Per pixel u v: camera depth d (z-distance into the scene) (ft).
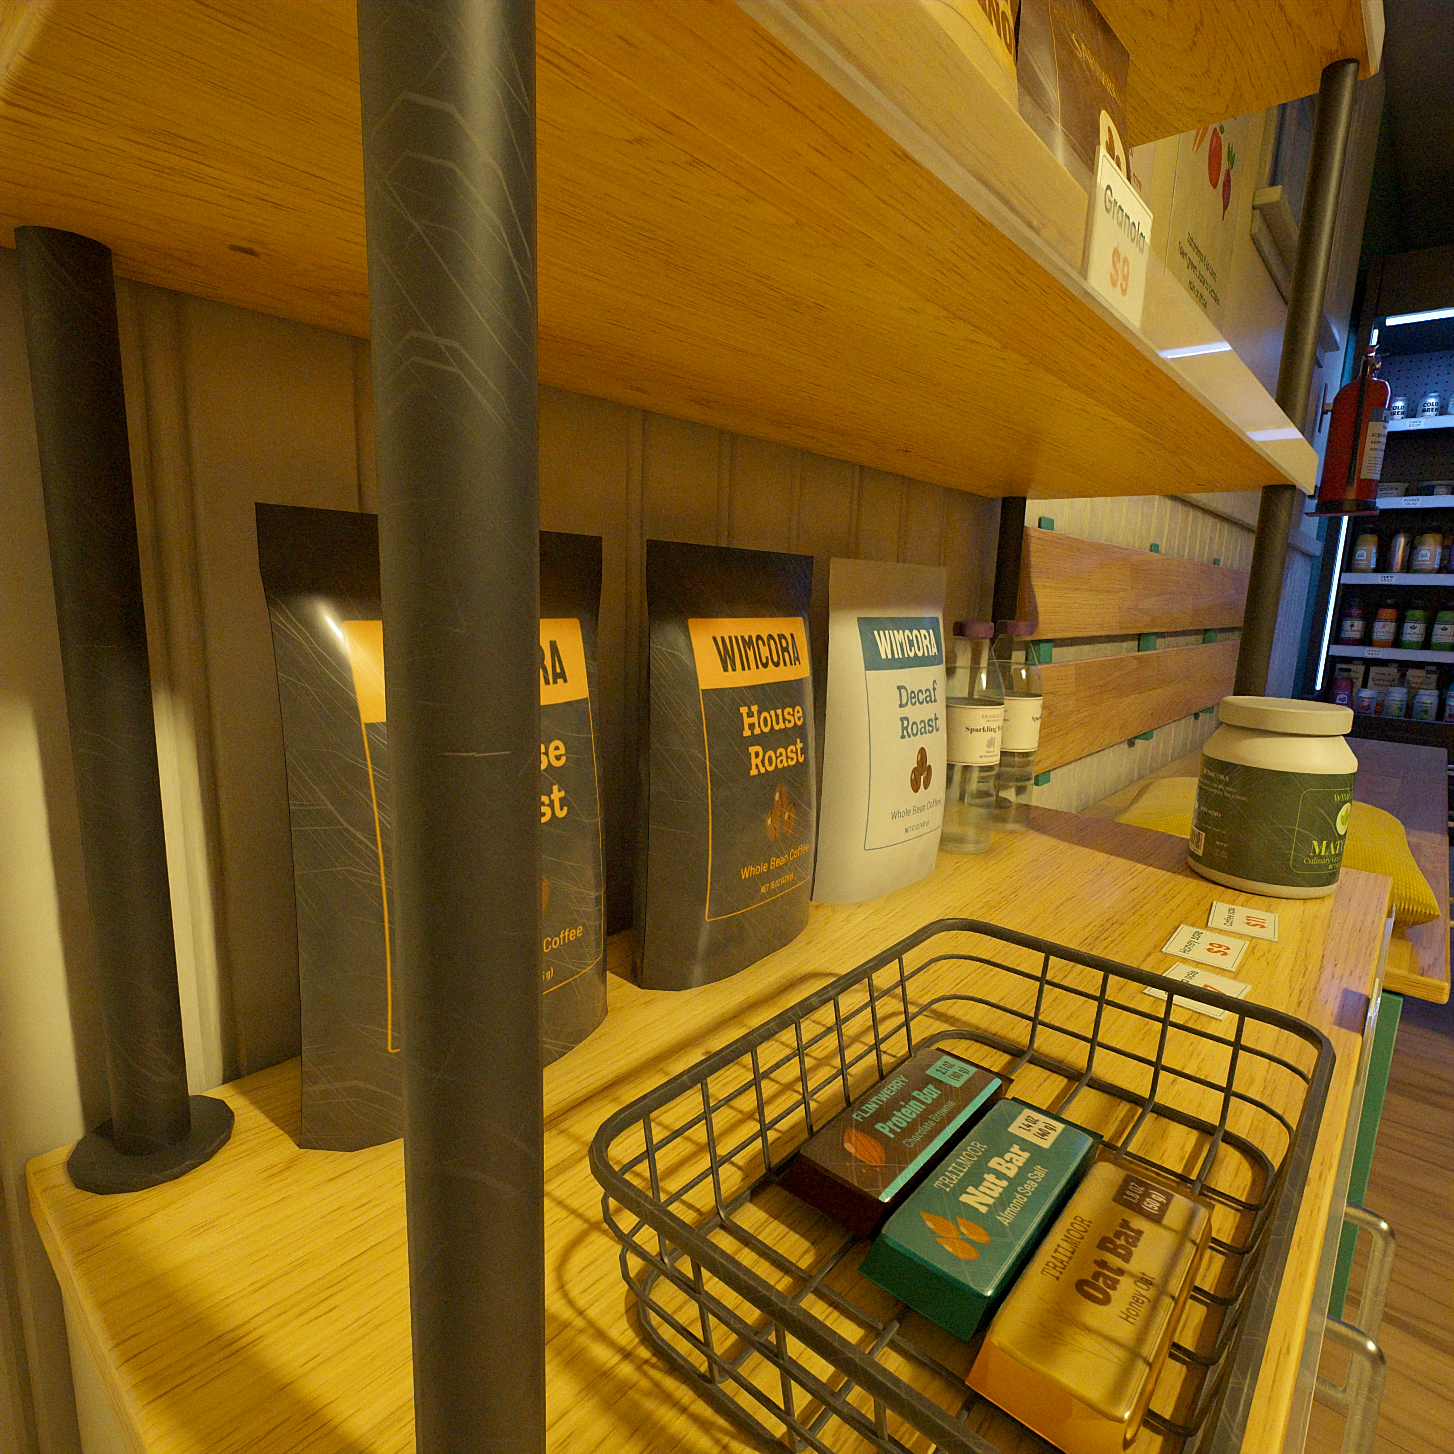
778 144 0.631
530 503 0.428
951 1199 0.927
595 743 1.319
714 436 1.796
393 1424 0.726
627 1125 0.858
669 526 1.732
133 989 0.987
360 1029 1.042
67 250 0.847
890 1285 0.839
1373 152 8.699
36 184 0.743
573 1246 0.928
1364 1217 1.407
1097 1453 0.680
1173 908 2.025
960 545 2.757
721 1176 1.047
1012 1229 0.886
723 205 0.735
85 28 0.524
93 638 0.911
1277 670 8.715
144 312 1.016
